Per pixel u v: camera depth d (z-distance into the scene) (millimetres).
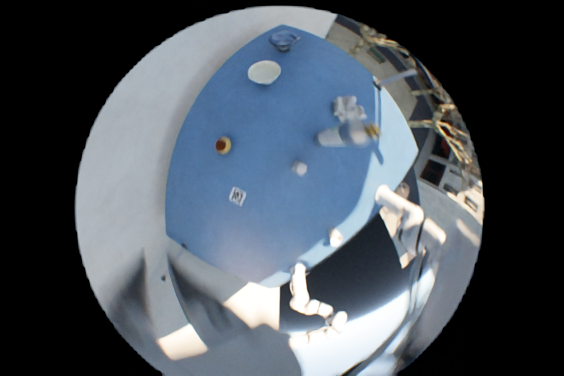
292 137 425
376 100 271
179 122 434
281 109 365
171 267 75
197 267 1365
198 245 764
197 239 730
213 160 468
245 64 226
